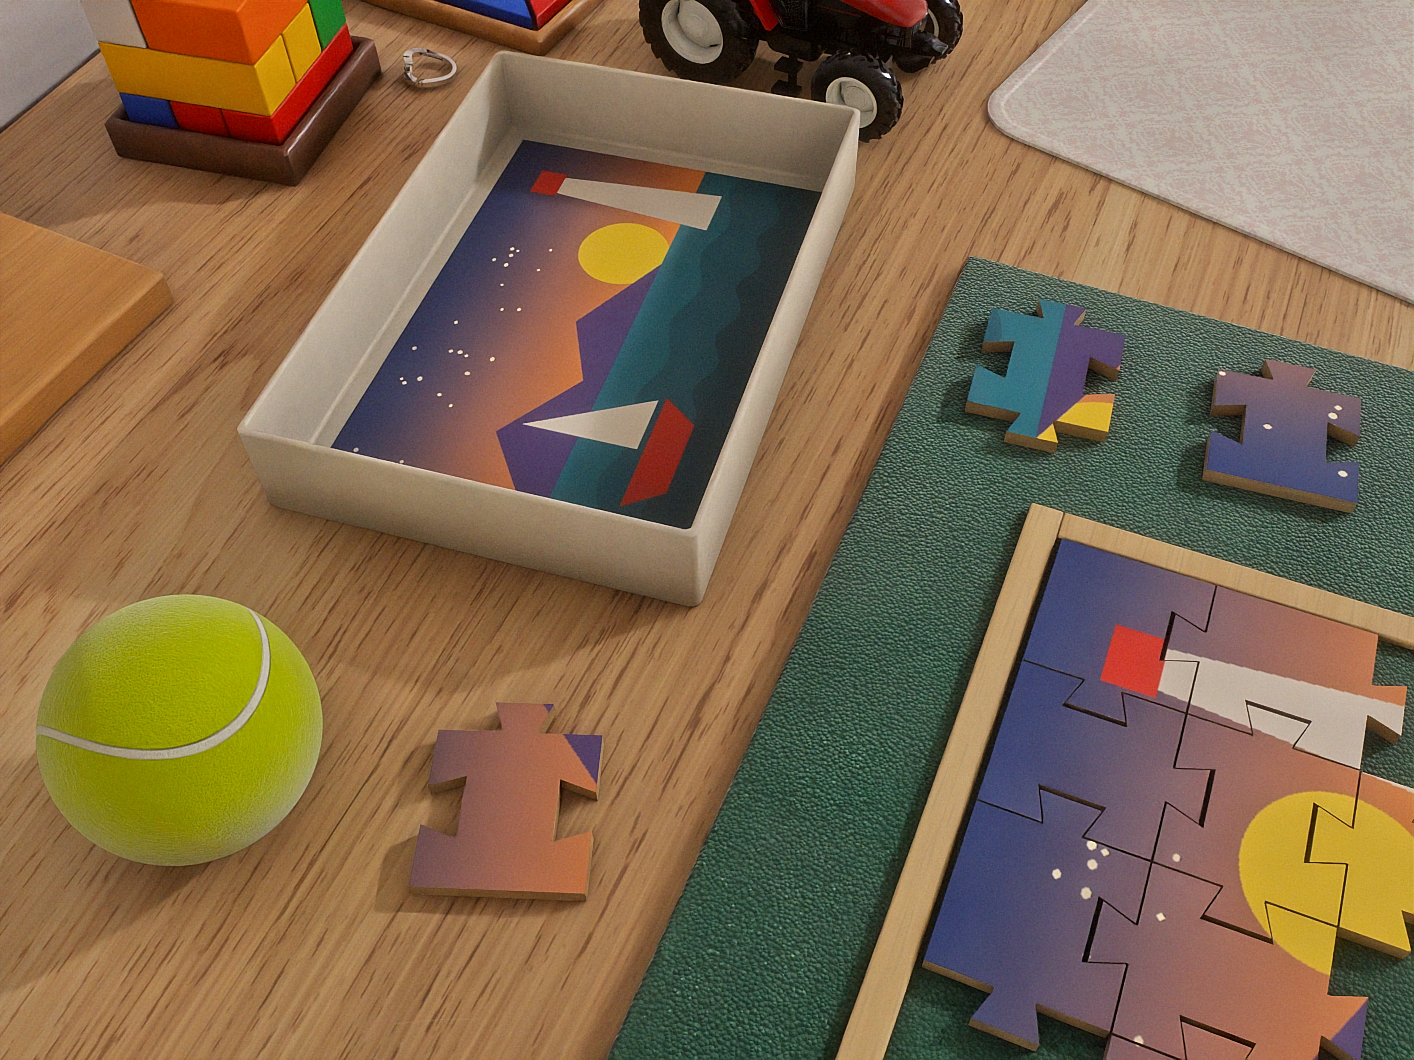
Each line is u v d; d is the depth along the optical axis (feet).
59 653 1.249
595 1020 1.037
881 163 1.678
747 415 1.287
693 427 1.399
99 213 1.640
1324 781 1.113
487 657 1.241
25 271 1.508
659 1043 1.007
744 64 1.724
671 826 1.136
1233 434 1.371
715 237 1.582
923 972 1.037
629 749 1.181
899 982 1.023
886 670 1.204
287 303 1.536
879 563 1.277
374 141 1.720
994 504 1.319
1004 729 1.148
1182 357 1.438
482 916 1.089
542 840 1.112
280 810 1.052
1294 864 1.069
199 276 1.567
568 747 1.165
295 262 1.579
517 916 1.089
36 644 1.255
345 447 1.388
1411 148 1.678
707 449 1.380
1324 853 1.075
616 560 1.243
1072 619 1.215
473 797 1.137
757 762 1.150
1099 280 1.543
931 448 1.364
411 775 1.168
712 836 1.109
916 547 1.288
